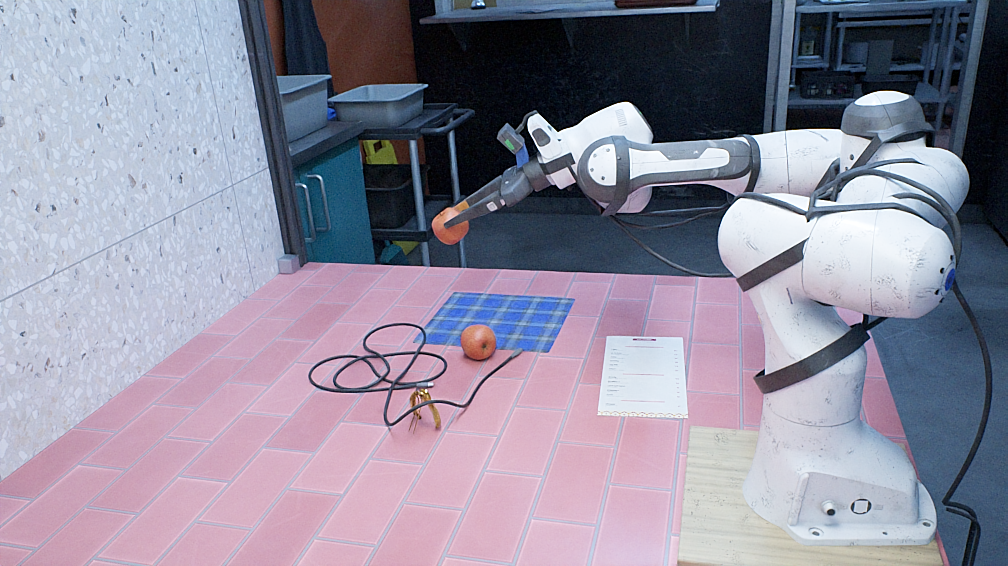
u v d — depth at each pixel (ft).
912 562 2.972
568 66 14.087
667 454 3.790
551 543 3.275
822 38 26.279
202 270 5.396
